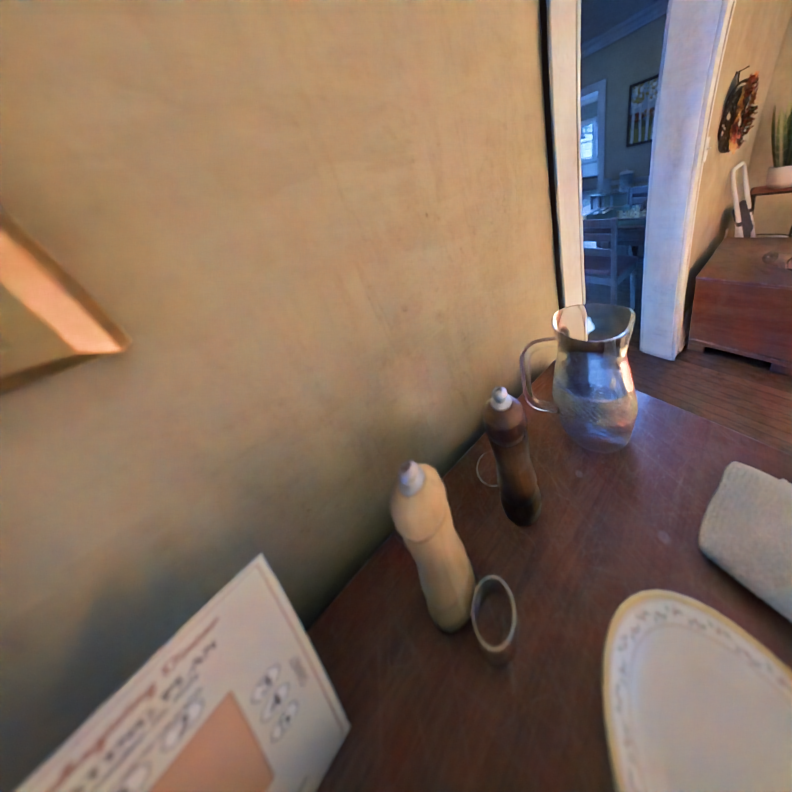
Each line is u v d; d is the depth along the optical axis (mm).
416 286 404
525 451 349
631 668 244
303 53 277
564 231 619
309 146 289
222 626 241
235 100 250
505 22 437
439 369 461
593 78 4270
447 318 454
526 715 277
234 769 246
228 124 249
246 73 253
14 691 243
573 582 336
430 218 401
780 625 299
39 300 189
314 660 277
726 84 1418
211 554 297
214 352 267
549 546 366
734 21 1270
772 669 238
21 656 241
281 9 263
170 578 281
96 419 232
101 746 211
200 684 235
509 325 573
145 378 243
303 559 360
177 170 235
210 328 262
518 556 364
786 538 315
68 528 237
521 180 524
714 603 312
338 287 330
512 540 379
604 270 2037
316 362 328
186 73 232
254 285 277
